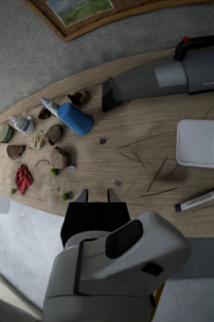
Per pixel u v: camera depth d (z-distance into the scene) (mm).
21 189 535
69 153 467
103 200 365
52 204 440
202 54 231
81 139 461
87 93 499
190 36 269
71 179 432
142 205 316
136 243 82
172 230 89
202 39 194
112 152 394
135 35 314
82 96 488
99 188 380
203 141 277
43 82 544
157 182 316
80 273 82
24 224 1721
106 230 150
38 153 550
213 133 269
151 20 258
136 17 258
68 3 225
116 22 282
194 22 224
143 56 366
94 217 171
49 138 488
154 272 85
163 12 226
